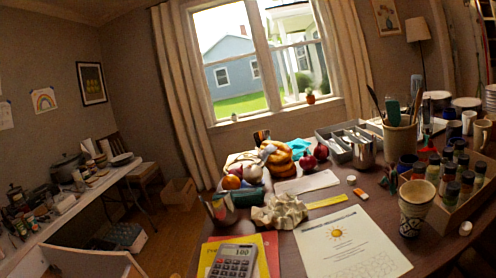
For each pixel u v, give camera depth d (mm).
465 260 411
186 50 1976
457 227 242
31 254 218
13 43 744
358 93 1960
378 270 261
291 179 759
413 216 285
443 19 1509
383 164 655
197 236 1389
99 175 1139
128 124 2162
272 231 482
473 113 550
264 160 797
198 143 2110
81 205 768
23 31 846
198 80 2068
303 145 1035
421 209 270
